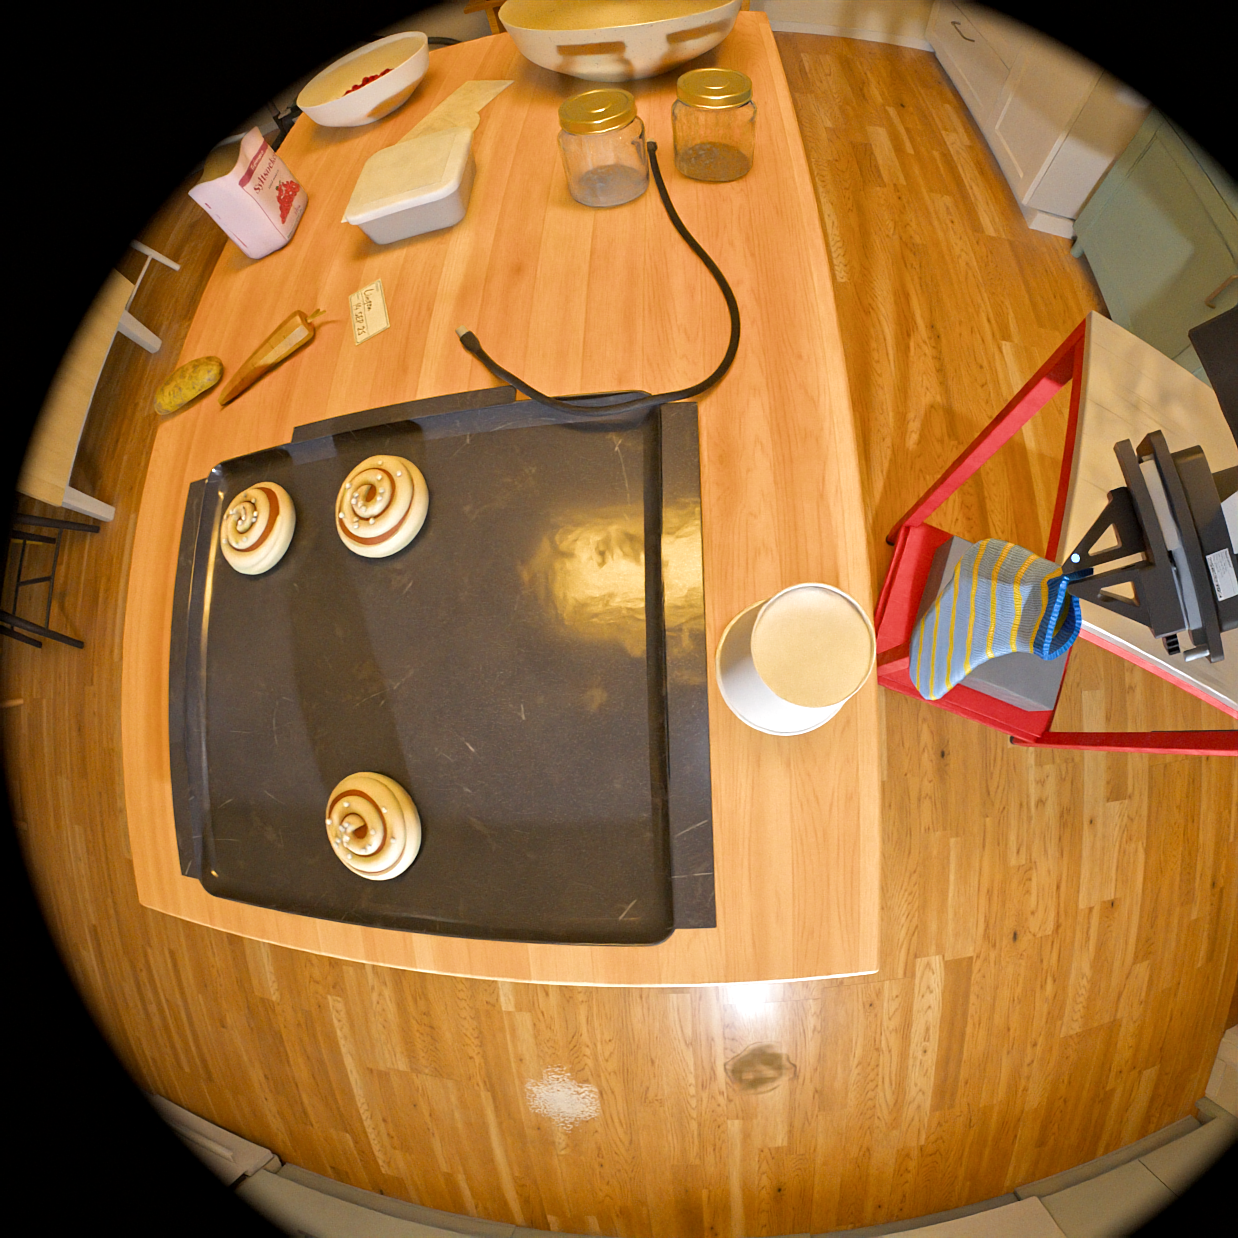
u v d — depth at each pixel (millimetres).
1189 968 1230
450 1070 1209
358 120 449
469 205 457
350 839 365
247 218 385
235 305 452
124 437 1365
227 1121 1156
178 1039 1183
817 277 448
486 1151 1185
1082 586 267
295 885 398
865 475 1341
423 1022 1221
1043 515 1337
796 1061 1221
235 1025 1200
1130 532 250
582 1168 1185
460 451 429
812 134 1455
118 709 1281
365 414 415
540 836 405
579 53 391
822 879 406
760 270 448
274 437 435
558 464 428
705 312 443
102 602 1311
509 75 483
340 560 421
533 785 408
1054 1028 1222
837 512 428
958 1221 1021
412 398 437
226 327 449
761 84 478
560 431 430
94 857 1234
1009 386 1369
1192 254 883
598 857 404
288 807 404
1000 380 1370
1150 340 1156
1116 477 463
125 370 1394
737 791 411
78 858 1231
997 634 352
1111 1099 1193
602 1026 1228
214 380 429
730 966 400
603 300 444
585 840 405
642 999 1235
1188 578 224
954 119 1483
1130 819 1272
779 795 411
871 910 404
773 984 1240
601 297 445
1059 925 1249
